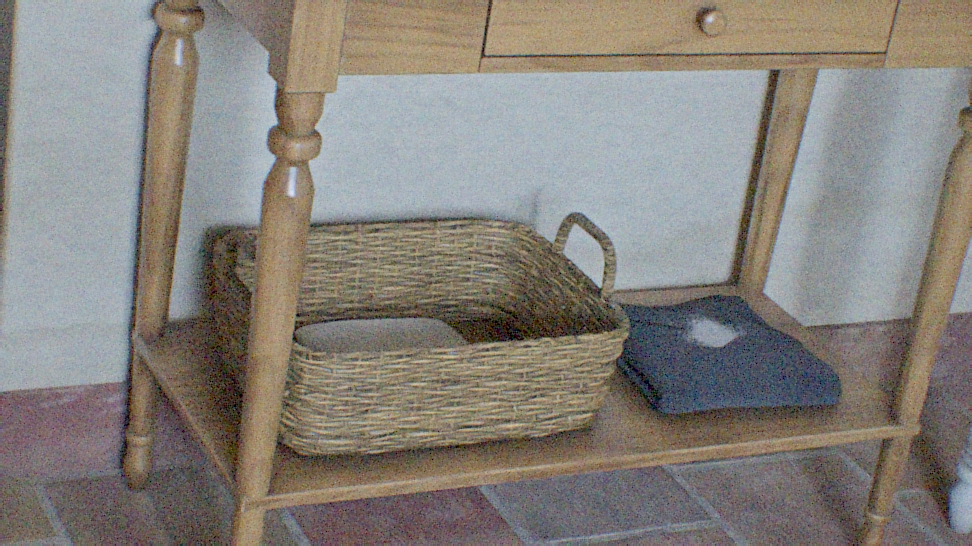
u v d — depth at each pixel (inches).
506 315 95.31
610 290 88.78
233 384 87.38
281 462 82.20
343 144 93.23
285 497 80.15
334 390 80.90
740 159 103.56
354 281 92.28
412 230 92.71
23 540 88.58
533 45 75.83
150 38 86.91
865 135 106.46
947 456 108.66
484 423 85.08
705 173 102.98
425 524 94.73
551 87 96.75
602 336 85.47
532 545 94.59
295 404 81.58
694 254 104.97
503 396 84.76
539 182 98.83
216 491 94.55
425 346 81.98
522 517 96.58
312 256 91.00
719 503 100.58
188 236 91.84
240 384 86.34
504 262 94.97
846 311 111.34
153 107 85.66
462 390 83.57
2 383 91.02
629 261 103.33
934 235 90.20
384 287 93.13
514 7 74.77
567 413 87.00
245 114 90.42
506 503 97.50
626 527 97.19
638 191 101.65
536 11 75.25
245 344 84.95
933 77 106.75
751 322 98.00
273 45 72.78
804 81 99.16
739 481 102.87
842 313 111.27
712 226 104.68
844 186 107.36
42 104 86.09
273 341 76.62
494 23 74.70
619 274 103.42
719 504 100.49
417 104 93.99
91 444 93.83
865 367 113.17
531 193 98.91
